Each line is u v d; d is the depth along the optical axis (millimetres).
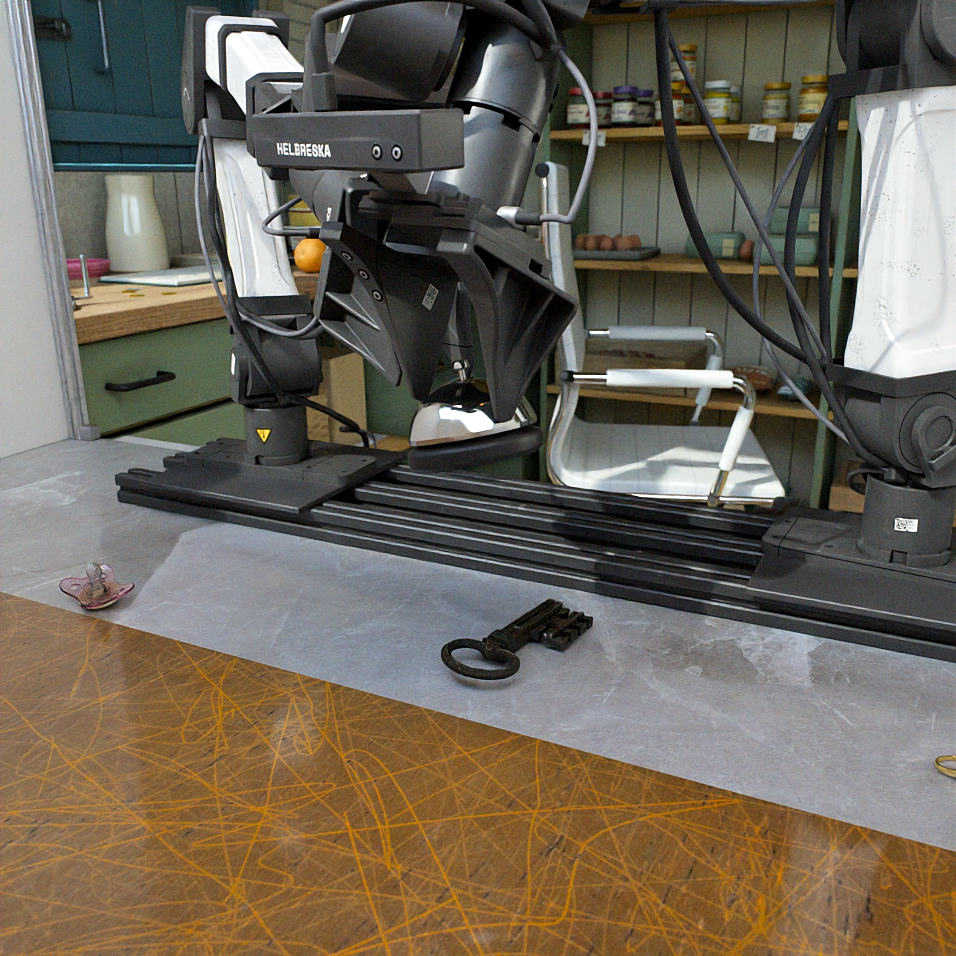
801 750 534
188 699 593
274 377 883
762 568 695
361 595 742
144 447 1167
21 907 423
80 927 411
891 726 557
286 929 409
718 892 428
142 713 578
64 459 1119
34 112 1086
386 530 815
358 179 578
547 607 691
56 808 490
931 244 603
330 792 501
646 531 787
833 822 473
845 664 628
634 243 2615
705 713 573
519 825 474
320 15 437
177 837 467
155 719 571
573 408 1874
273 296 878
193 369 1491
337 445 1032
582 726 560
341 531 844
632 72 2642
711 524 821
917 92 562
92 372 1314
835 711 573
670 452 2099
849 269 2238
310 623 695
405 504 882
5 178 1085
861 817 478
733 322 2706
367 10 462
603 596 735
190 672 626
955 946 396
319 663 637
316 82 450
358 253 516
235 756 533
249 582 768
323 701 589
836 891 427
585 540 811
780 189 641
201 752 537
